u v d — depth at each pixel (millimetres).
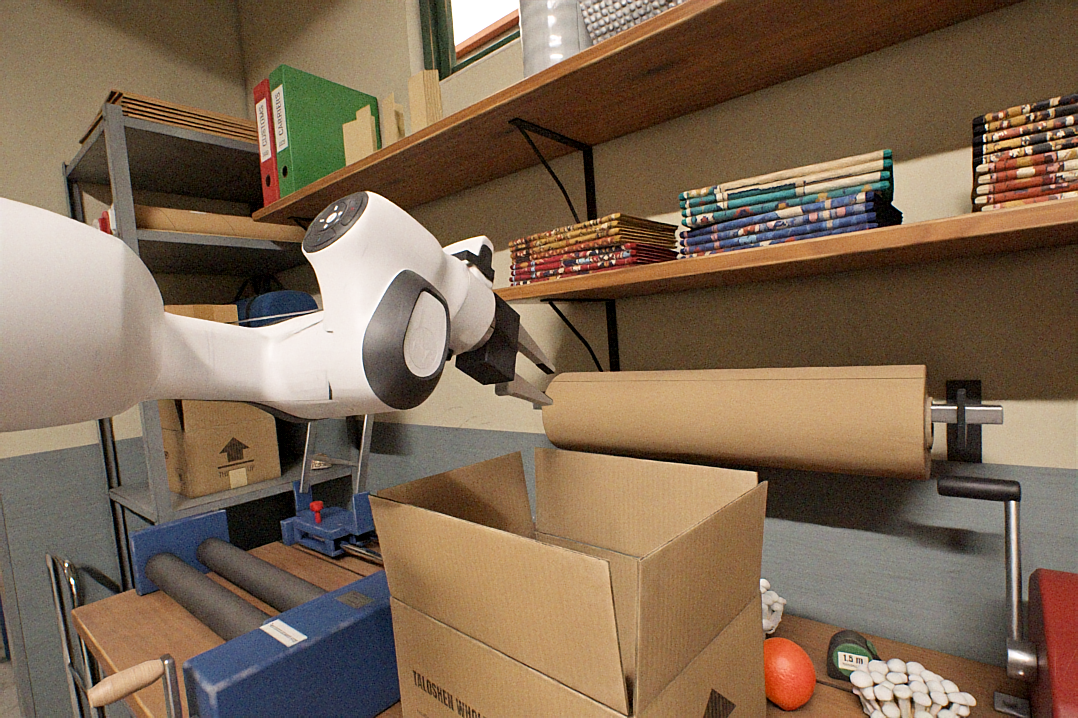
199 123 1485
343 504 1922
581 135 1050
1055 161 523
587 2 790
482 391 1407
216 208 1998
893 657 814
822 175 654
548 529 830
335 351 412
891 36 753
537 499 845
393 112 1199
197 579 1088
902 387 672
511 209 1280
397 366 409
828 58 804
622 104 919
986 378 755
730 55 775
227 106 2028
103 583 1722
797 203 676
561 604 445
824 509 910
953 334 774
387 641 784
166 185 1771
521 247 975
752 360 961
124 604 1199
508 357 598
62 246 234
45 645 1610
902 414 659
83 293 235
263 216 1459
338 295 413
